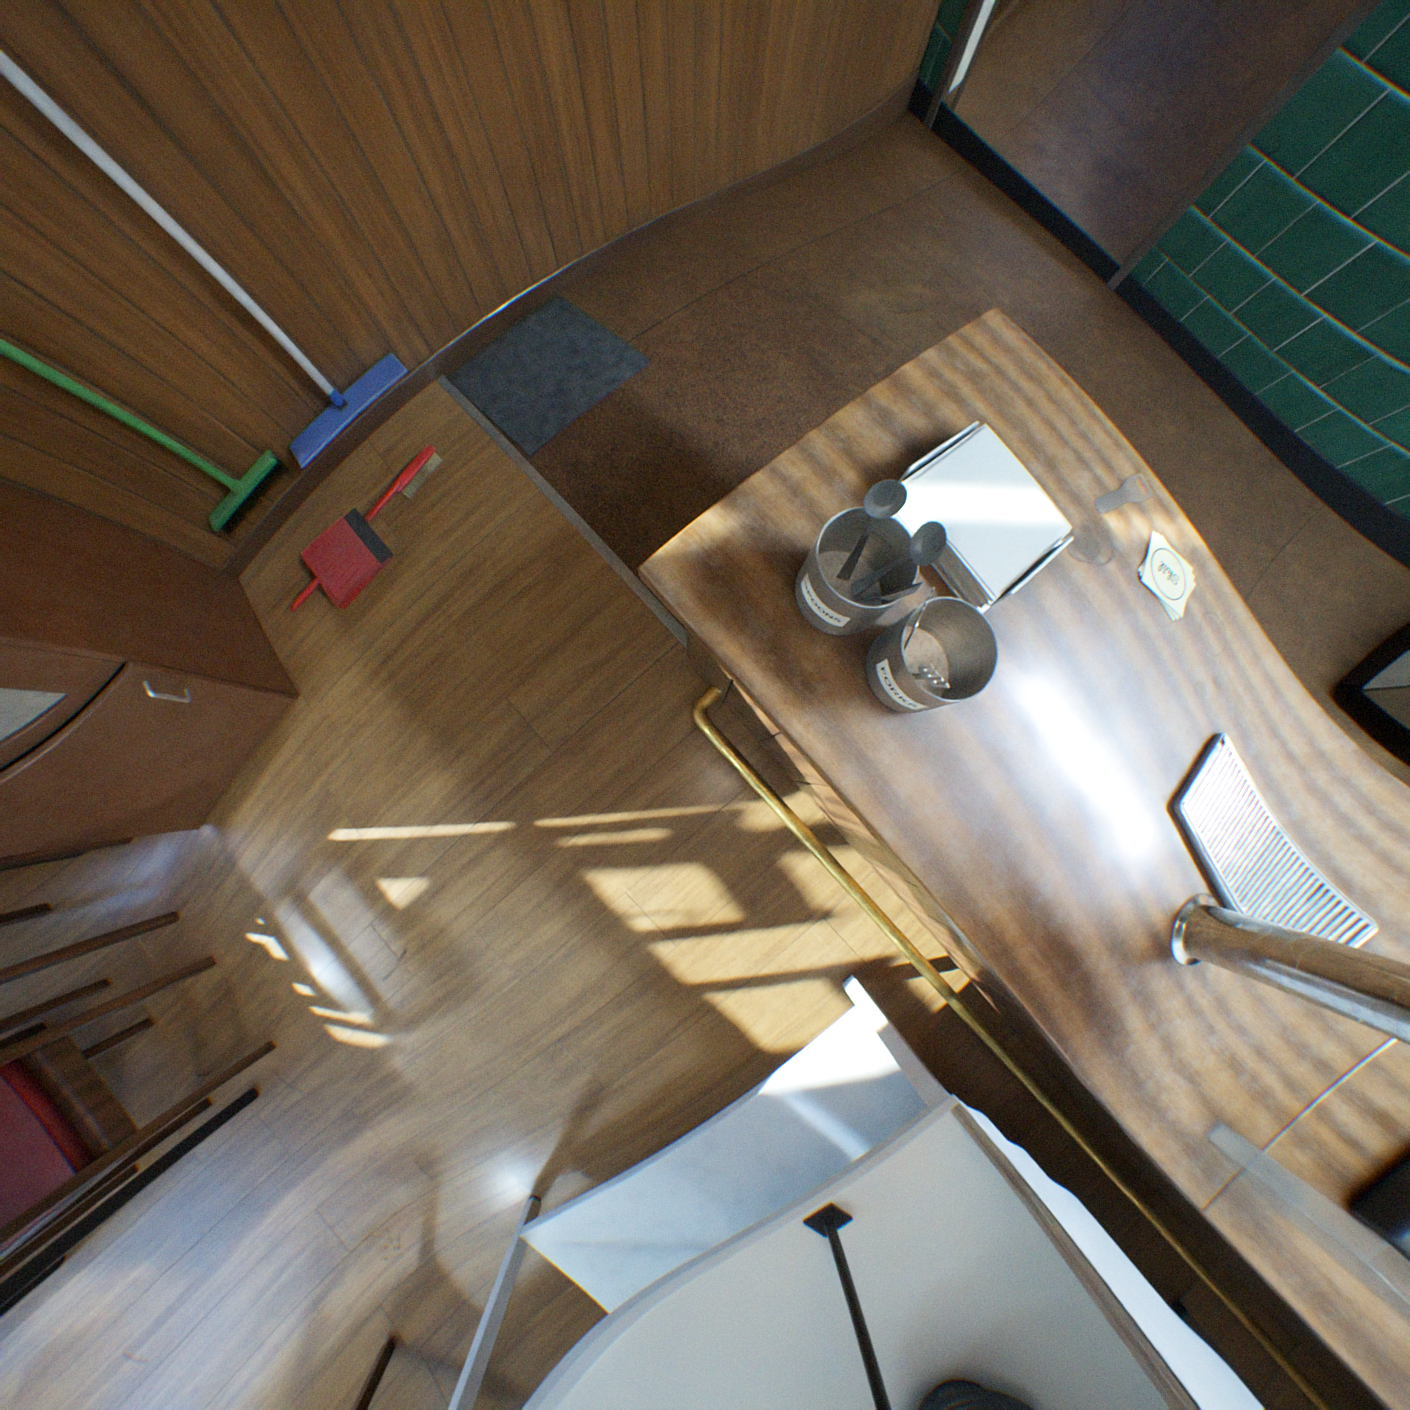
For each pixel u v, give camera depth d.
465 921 1.568
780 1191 1.284
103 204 0.803
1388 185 1.310
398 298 1.276
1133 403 1.710
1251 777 0.686
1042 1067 1.529
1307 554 1.671
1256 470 1.697
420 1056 1.531
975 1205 0.762
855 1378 0.738
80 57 0.743
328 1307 1.449
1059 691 0.694
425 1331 1.443
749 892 1.578
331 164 0.905
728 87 1.305
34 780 0.898
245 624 1.516
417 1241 1.465
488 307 1.577
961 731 0.690
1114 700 0.694
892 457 0.716
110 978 1.530
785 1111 1.307
